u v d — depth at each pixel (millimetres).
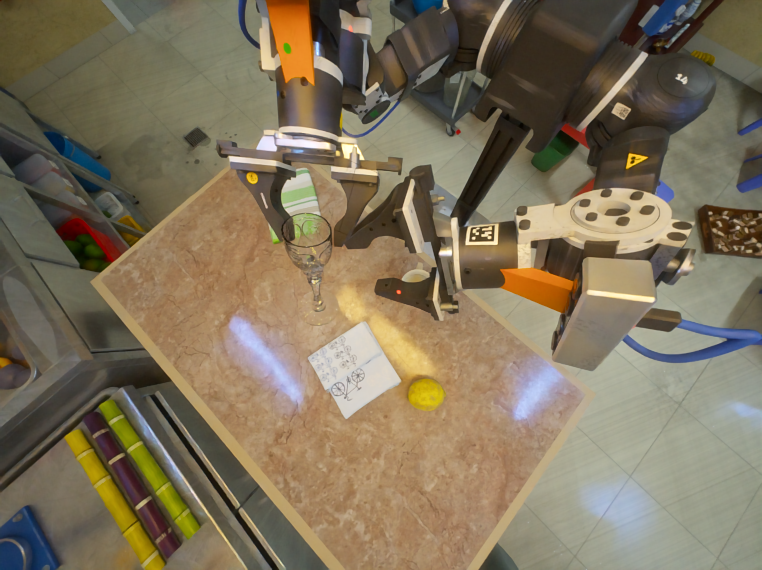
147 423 607
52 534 556
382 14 2001
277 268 710
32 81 1824
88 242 1066
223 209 756
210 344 665
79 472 583
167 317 684
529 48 323
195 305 690
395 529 564
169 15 2040
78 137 1777
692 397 1323
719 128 1702
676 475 1244
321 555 557
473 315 671
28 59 1750
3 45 1649
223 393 636
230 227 742
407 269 703
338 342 643
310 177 760
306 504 578
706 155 1656
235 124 1779
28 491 576
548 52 314
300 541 676
